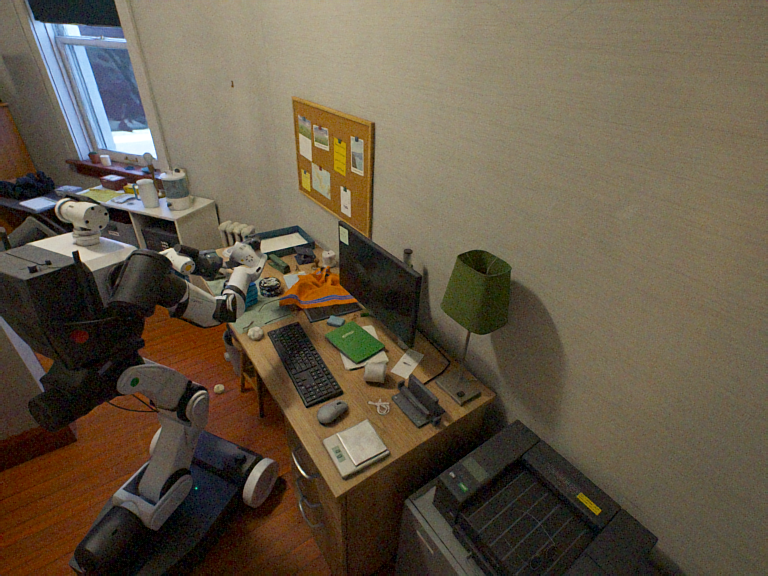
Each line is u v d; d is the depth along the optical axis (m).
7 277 0.883
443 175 1.336
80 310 0.990
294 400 1.347
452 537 1.125
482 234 1.270
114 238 2.893
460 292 1.155
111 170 2.986
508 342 1.315
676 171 0.795
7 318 0.991
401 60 1.339
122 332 1.107
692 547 0.999
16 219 3.076
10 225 3.048
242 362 2.184
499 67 1.048
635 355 0.975
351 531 1.259
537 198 1.070
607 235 0.945
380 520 1.354
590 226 0.973
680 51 0.736
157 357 2.529
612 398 1.061
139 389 1.235
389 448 1.209
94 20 2.469
